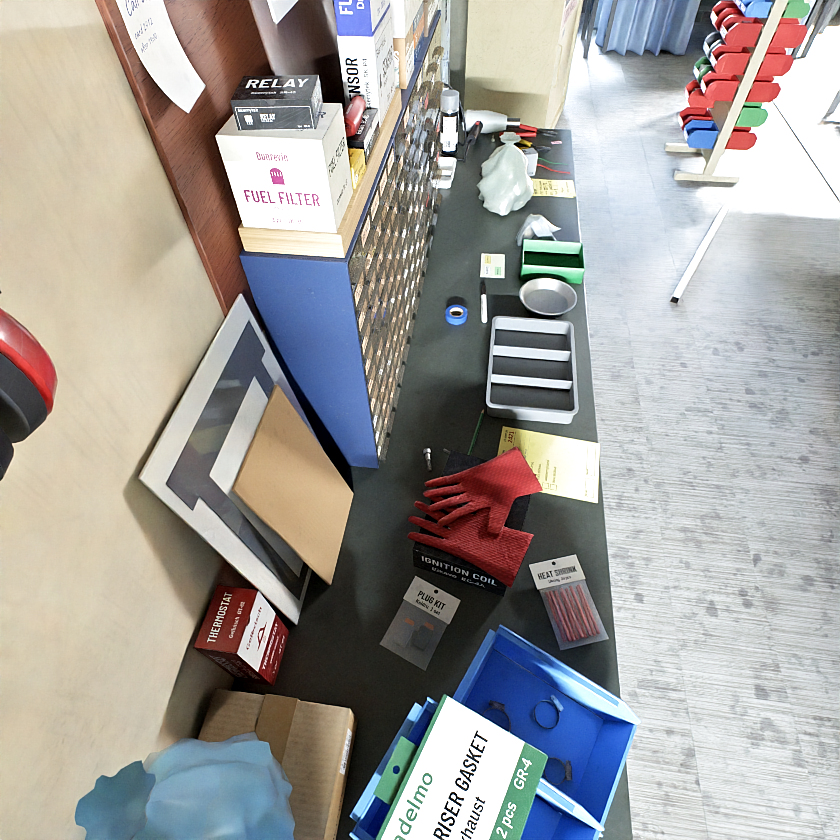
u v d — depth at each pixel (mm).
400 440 1133
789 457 2076
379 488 1060
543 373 1243
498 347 1257
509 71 3217
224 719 721
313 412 964
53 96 403
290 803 662
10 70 366
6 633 407
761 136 3781
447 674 844
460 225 1644
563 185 1784
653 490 1993
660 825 1373
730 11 2927
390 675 845
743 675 1592
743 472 2036
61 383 437
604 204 3248
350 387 892
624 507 1950
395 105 928
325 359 845
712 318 2587
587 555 965
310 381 894
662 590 1756
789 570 1792
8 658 411
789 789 1417
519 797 542
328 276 712
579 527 1000
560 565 943
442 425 1157
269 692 832
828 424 2174
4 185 369
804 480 2010
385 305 989
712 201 3251
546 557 964
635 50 4819
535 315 1377
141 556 571
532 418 1152
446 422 1162
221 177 643
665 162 3565
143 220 520
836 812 1385
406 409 1186
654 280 2778
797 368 2371
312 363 857
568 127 3917
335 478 977
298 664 857
